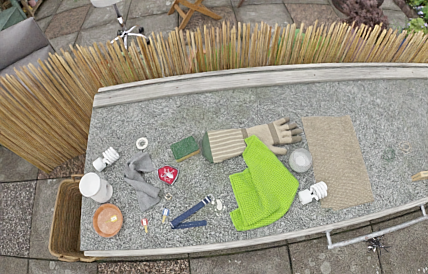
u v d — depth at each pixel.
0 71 1.532
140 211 0.812
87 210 0.810
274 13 2.414
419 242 1.319
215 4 2.504
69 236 1.315
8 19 1.998
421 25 1.799
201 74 1.060
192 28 2.302
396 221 1.403
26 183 1.571
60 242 1.223
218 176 0.866
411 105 0.995
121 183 0.857
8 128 1.130
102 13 2.548
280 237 0.767
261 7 2.469
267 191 0.802
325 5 2.523
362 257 1.315
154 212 0.811
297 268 1.314
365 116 0.968
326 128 0.939
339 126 0.943
